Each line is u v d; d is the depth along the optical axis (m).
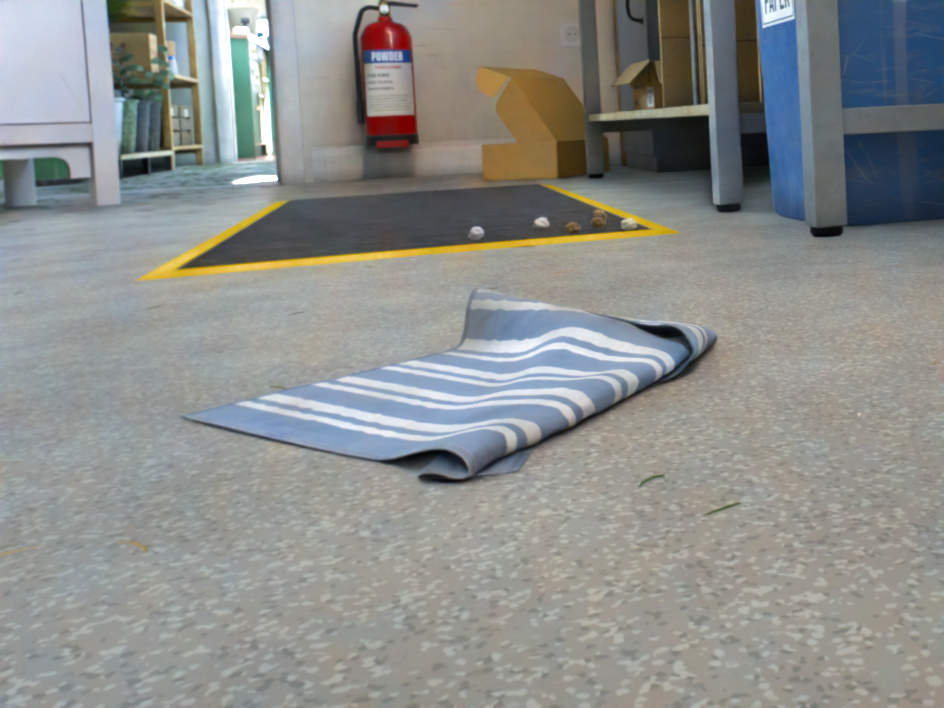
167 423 0.620
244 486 0.500
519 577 0.379
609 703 0.297
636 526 0.417
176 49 6.804
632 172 3.202
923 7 1.445
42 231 2.083
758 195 2.053
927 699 0.291
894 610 0.340
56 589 0.406
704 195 2.120
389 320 0.898
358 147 3.589
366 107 3.485
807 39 1.308
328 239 1.563
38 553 0.443
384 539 0.423
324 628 0.354
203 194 3.148
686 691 0.300
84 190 3.837
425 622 0.351
